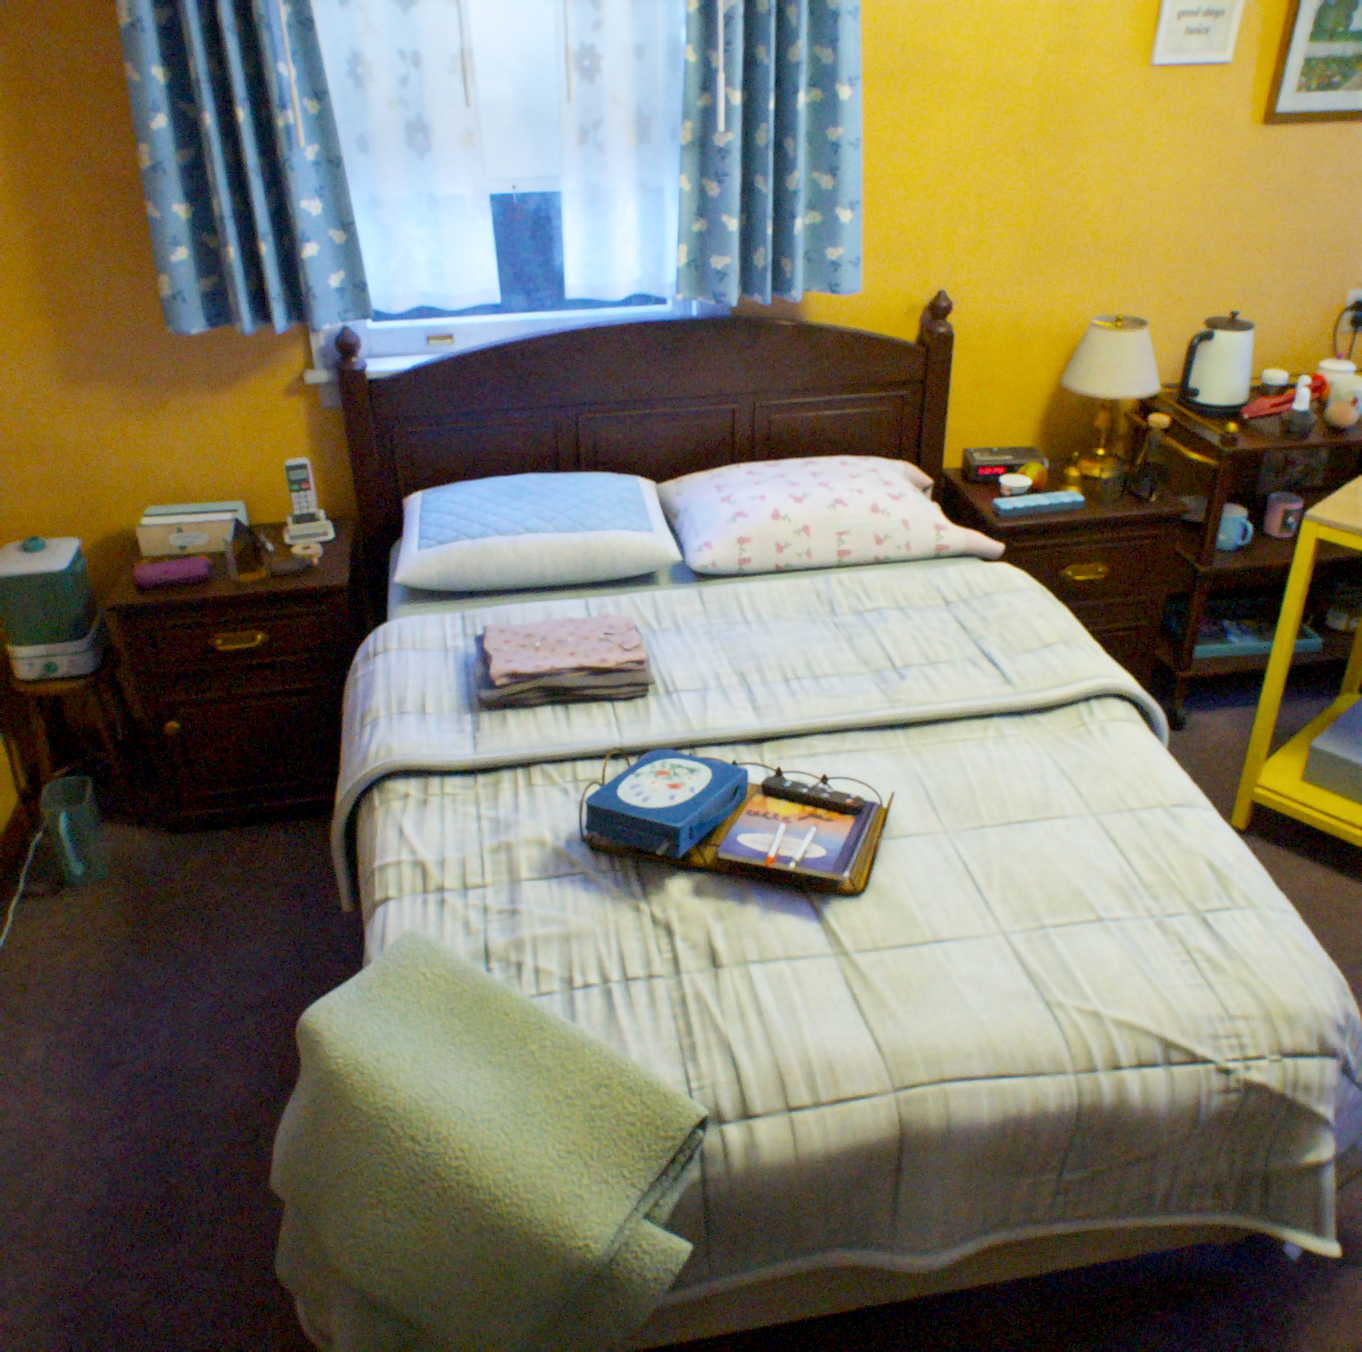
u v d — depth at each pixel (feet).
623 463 10.411
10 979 8.569
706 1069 5.225
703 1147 5.040
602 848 6.434
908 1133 5.115
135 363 9.502
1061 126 9.942
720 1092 5.138
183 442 9.846
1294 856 9.541
